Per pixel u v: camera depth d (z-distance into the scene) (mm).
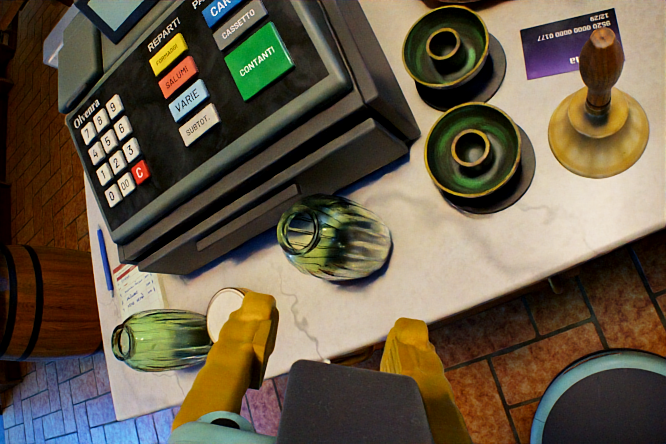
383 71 408
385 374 105
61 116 2942
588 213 342
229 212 434
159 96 428
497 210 381
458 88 415
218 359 163
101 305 702
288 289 497
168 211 457
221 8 377
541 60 378
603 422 861
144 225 469
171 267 522
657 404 811
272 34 359
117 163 460
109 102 454
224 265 557
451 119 375
